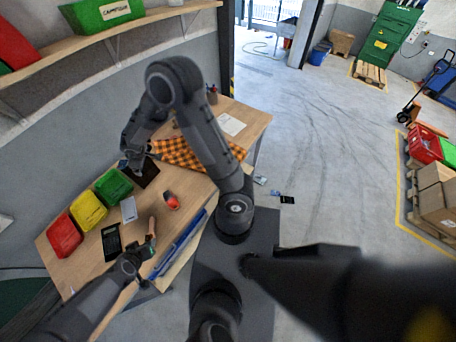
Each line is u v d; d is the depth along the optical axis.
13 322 0.782
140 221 0.656
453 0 2.381
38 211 0.568
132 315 1.071
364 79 3.416
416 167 1.842
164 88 0.246
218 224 0.515
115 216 0.663
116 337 0.967
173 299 1.160
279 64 3.573
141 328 1.026
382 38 3.172
